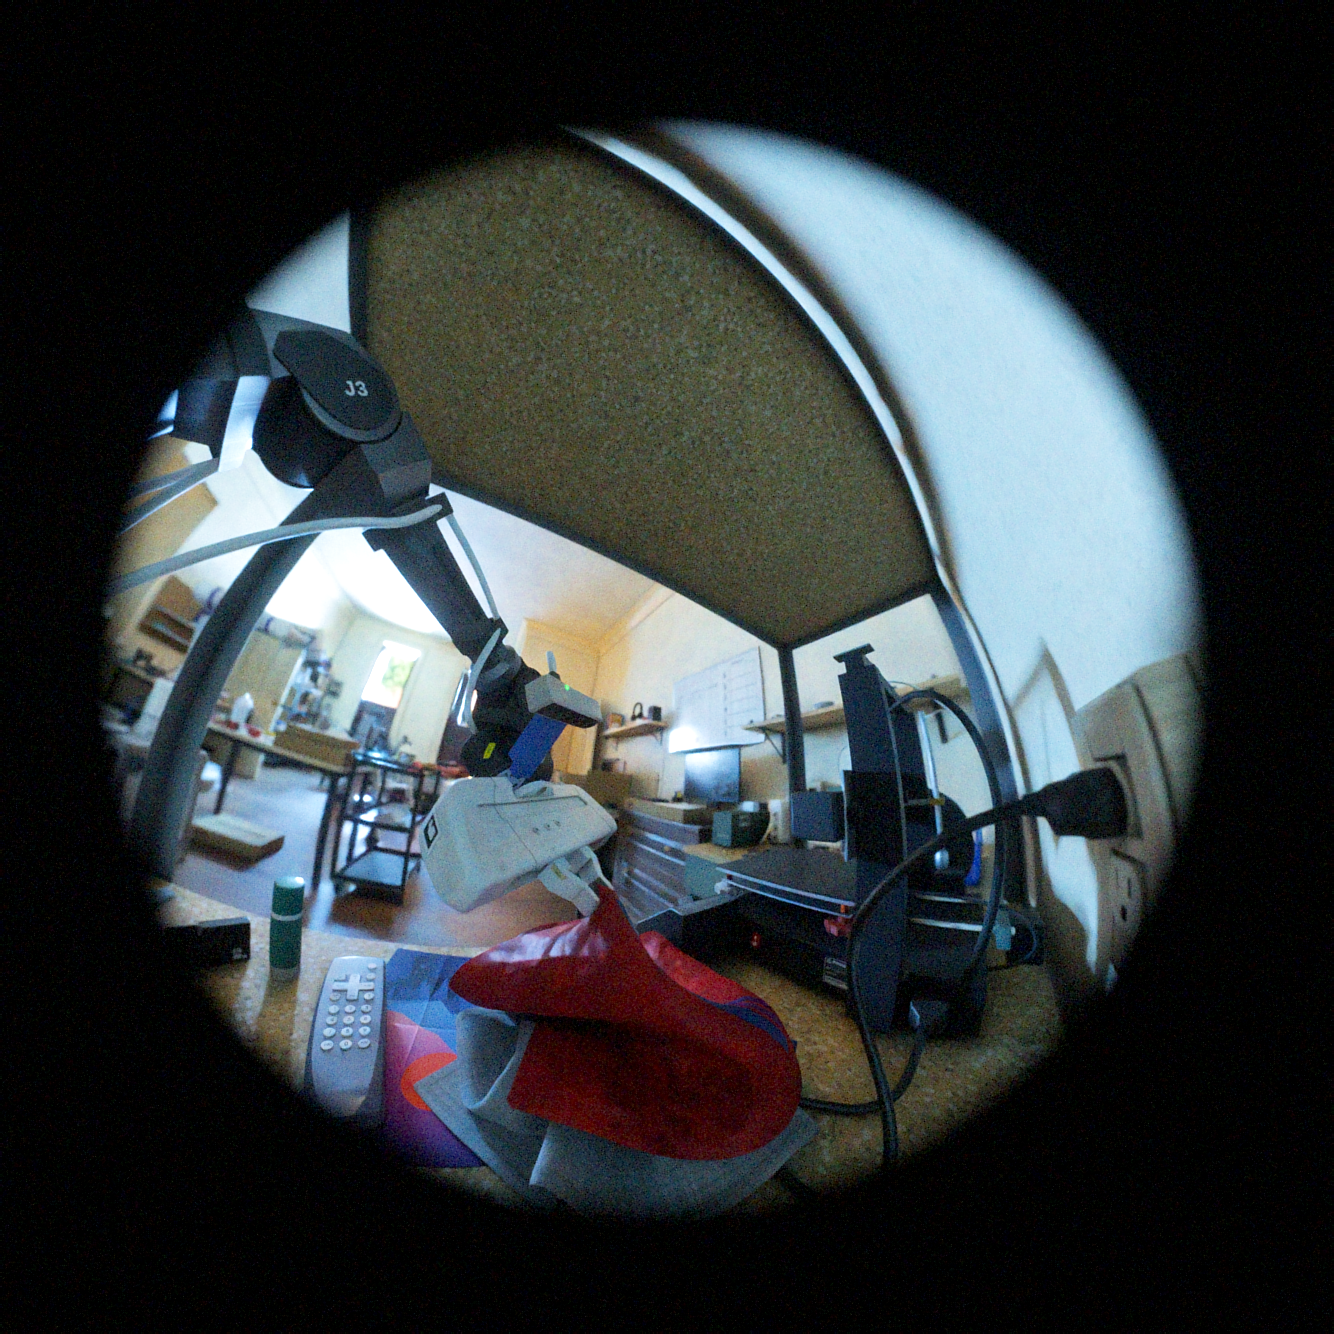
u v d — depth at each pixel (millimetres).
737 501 377
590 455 324
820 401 220
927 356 81
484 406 245
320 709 3161
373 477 91
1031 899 170
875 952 126
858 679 224
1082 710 51
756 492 357
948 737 692
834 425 242
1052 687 123
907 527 345
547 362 206
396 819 1202
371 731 2527
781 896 256
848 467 288
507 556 2725
